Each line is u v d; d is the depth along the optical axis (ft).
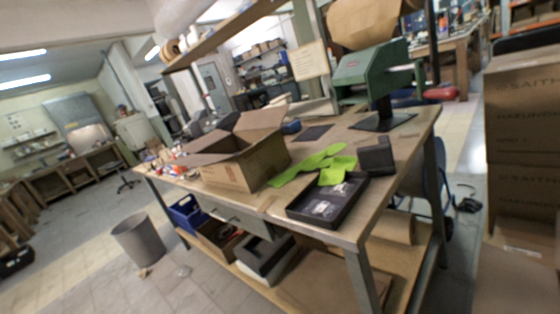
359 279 1.775
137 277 6.463
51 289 7.353
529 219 3.291
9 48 8.051
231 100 24.857
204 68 22.643
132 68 15.322
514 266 1.951
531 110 2.778
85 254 8.772
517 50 5.619
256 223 2.431
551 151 2.825
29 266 9.446
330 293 3.168
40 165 19.076
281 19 18.965
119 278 6.696
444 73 10.278
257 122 3.175
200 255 6.426
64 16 8.877
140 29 10.684
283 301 3.432
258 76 23.715
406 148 2.275
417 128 2.600
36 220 14.823
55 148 19.680
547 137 2.792
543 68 2.565
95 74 20.897
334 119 3.999
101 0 9.430
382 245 3.749
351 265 1.759
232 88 24.919
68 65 15.847
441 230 3.616
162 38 11.415
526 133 2.904
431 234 3.670
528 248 2.870
